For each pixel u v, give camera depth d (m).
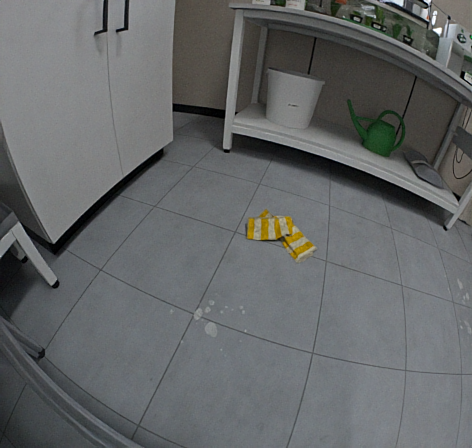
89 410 0.327
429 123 0.967
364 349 0.489
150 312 0.522
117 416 0.335
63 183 0.503
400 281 0.650
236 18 0.640
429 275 0.676
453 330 0.506
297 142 0.949
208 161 1.032
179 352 0.464
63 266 0.569
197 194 0.853
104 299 0.525
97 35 0.372
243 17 0.633
